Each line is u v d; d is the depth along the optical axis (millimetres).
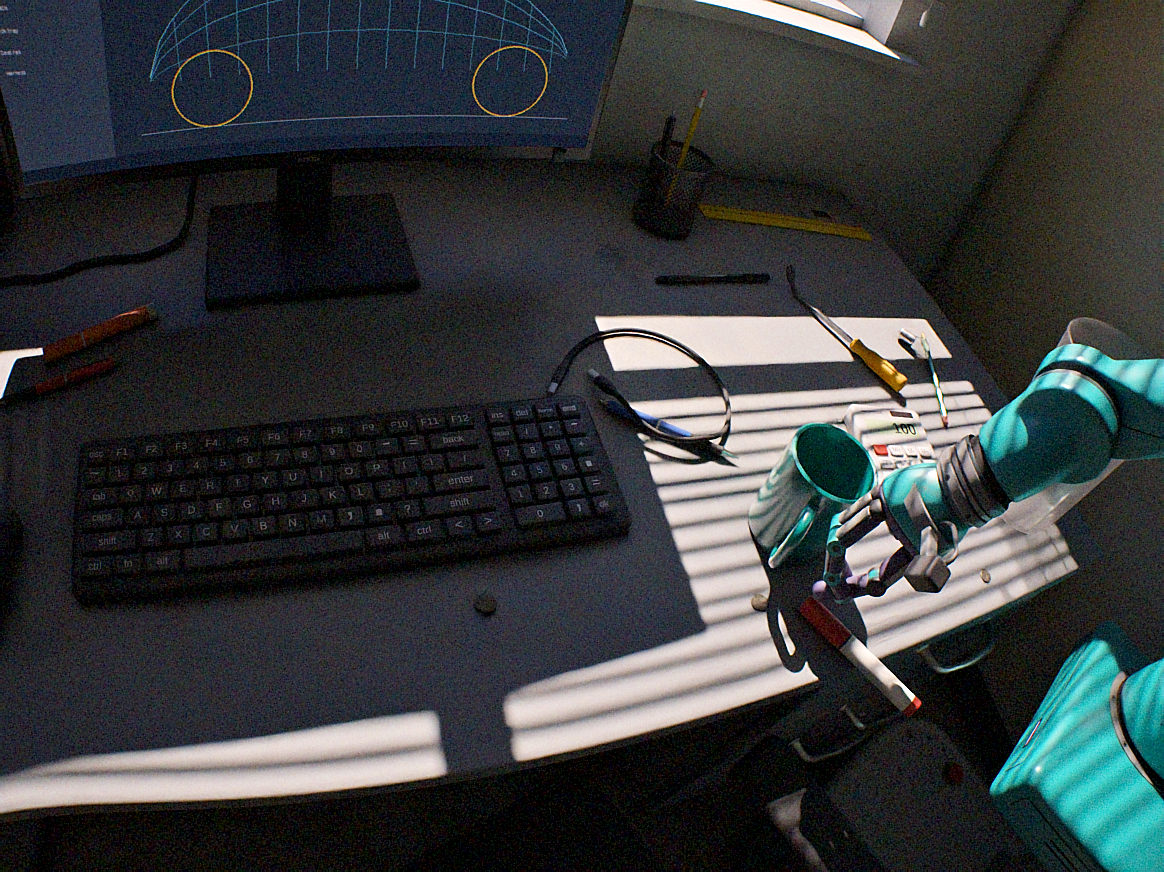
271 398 585
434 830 1012
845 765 989
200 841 891
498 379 659
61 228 666
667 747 982
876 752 996
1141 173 893
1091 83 950
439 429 575
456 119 654
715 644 525
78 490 458
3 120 461
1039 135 1082
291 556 474
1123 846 462
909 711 499
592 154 986
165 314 619
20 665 375
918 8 899
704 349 757
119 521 449
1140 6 854
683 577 560
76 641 401
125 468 476
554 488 564
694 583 558
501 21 591
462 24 581
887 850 879
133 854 841
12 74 438
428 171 876
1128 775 510
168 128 542
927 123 1086
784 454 563
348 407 598
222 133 570
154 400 552
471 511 536
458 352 671
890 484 456
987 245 1257
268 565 471
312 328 650
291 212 712
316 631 462
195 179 671
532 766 451
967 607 598
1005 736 1209
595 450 606
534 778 1110
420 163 886
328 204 724
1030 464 382
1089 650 624
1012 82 1048
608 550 562
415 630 481
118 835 852
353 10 533
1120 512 986
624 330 739
